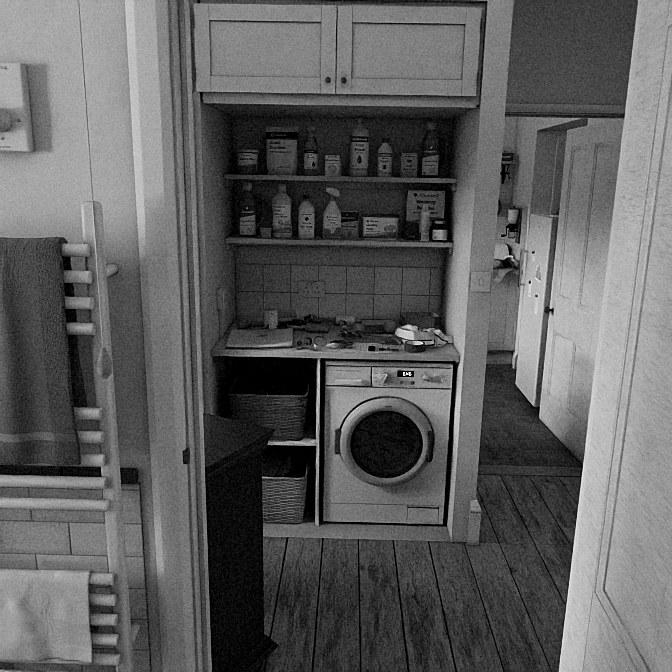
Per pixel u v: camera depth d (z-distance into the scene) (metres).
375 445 3.306
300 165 3.370
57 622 1.233
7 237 1.177
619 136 3.466
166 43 1.080
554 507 3.397
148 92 1.092
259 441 1.992
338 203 3.413
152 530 1.316
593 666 1.192
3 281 1.065
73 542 1.316
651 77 1.017
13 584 1.212
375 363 2.980
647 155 1.023
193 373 1.274
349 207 3.417
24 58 1.103
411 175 3.232
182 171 1.169
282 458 3.461
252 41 2.554
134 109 1.104
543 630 2.460
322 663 2.271
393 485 3.081
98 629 1.270
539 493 3.554
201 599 1.397
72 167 1.145
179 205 1.157
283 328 3.372
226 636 2.024
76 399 1.151
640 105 1.056
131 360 1.229
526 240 5.654
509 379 5.604
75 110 1.122
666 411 0.957
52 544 1.317
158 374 1.212
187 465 1.279
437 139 3.171
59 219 1.168
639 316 1.057
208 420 2.119
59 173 1.148
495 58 2.542
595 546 1.199
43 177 1.150
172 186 1.137
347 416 3.056
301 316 3.553
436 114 3.031
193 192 1.205
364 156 3.192
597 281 3.746
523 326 5.085
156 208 1.139
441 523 3.174
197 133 2.652
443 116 3.117
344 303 3.531
